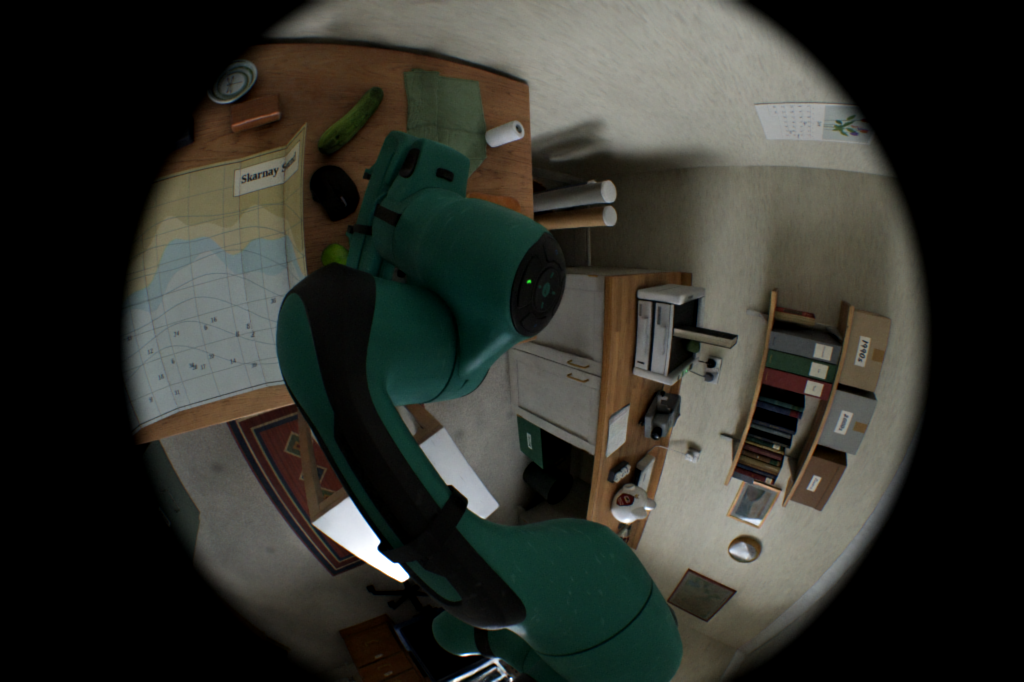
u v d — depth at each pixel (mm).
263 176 308
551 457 1956
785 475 1123
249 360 365
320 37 275
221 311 318
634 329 1208
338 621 1195
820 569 845
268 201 324
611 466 1348
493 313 188
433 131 482
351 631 1218
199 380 299
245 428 881
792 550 1031
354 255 320
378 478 122
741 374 1310
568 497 2204
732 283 1270
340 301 141
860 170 583
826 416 803
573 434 1415
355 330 144
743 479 1185
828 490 773
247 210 312
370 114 385
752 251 1148
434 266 201
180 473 630
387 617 1424
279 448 997
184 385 277
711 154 1015
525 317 192
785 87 376
